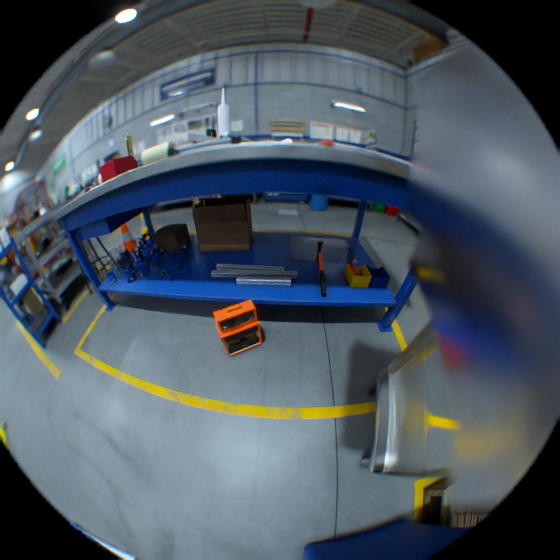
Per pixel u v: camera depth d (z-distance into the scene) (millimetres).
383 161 362
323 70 1516
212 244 1110
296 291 848
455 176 94
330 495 312
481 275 74
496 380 52
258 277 881
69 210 431
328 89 1795
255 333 891
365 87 1618
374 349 818
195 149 416
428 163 140
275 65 1516
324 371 748
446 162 102
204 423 549
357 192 474
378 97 1705
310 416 589
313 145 364
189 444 466
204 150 377
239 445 493
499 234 52
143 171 397
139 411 525
